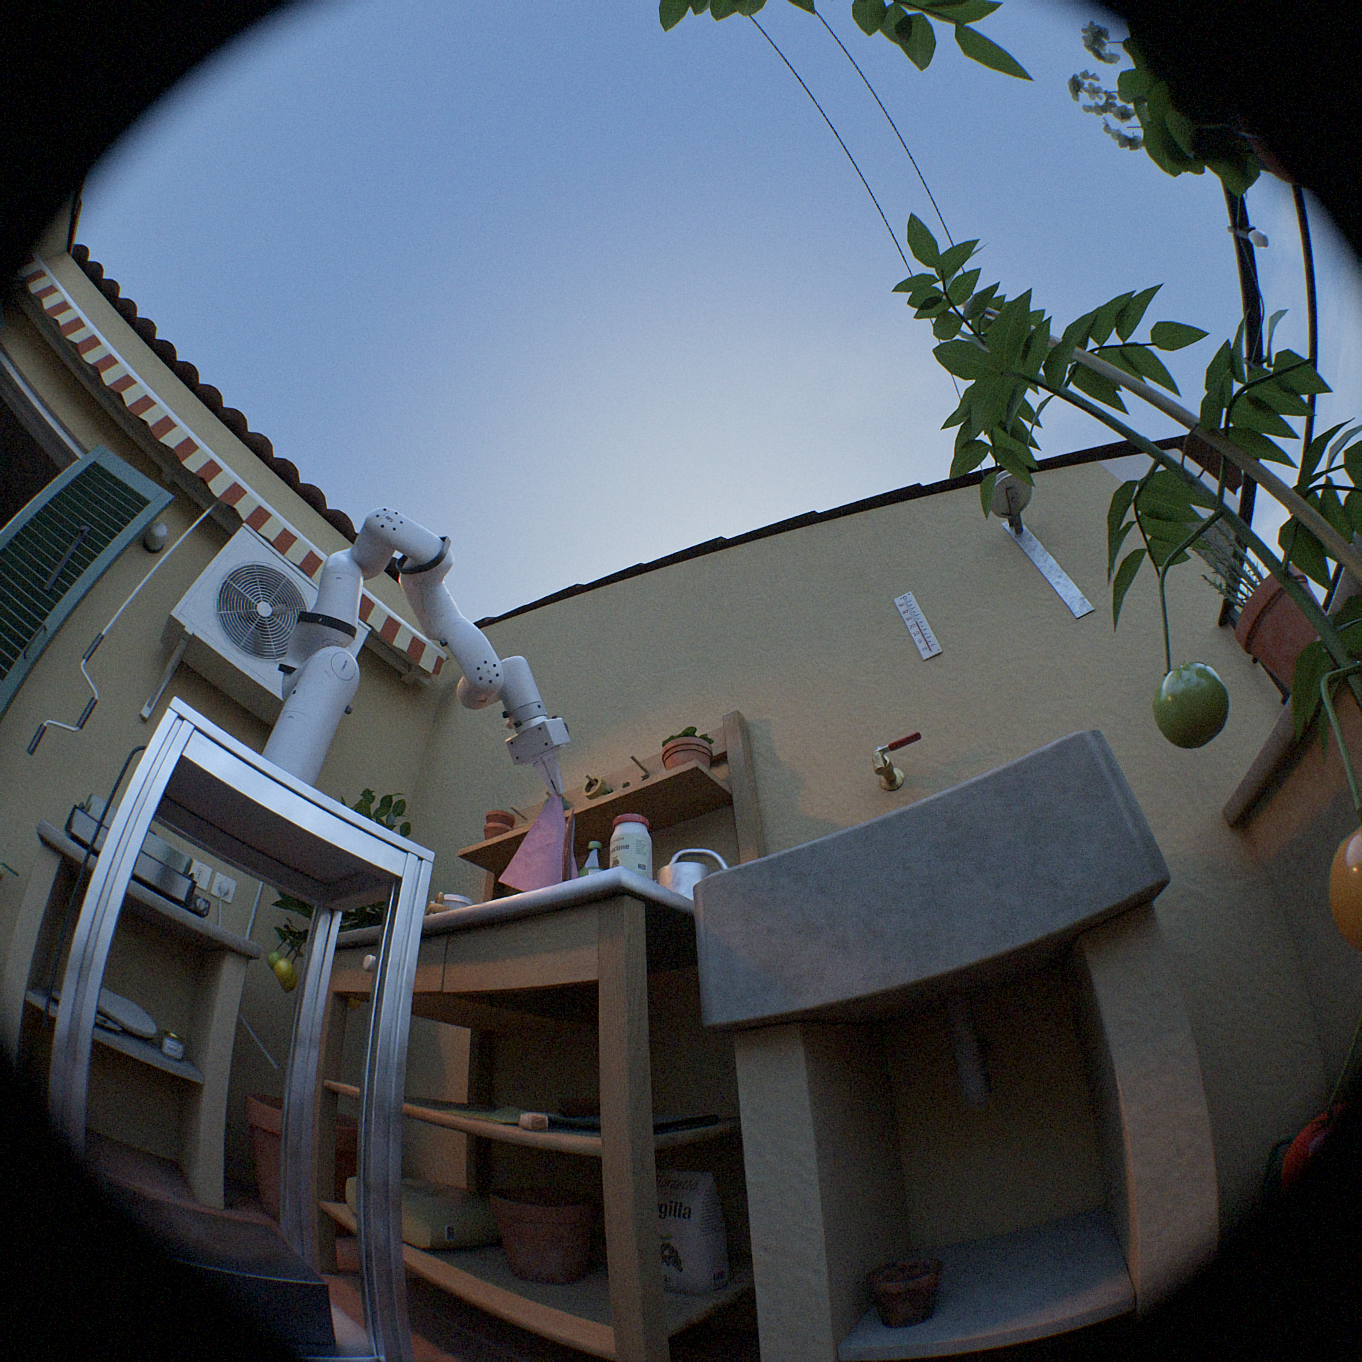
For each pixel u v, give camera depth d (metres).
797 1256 0.332
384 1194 0.325
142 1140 0.503
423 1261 0.414
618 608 2.048
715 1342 0.411
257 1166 0.642
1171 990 0.313
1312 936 0.339
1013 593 1.111
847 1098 0.534
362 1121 0.379
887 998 0.489
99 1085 0.492
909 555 1.368
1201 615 0.782
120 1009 0.663
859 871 0.546
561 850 0.899
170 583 1.398
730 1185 0.694
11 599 0.672
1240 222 0.225
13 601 0.679
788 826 1.124
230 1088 0.888
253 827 0.578
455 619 0.961
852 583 1.431
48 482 1.288
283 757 0.606
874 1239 0.405
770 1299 0.301
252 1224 0.258
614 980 0.575
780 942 0.546
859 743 1.143
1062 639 0.976
